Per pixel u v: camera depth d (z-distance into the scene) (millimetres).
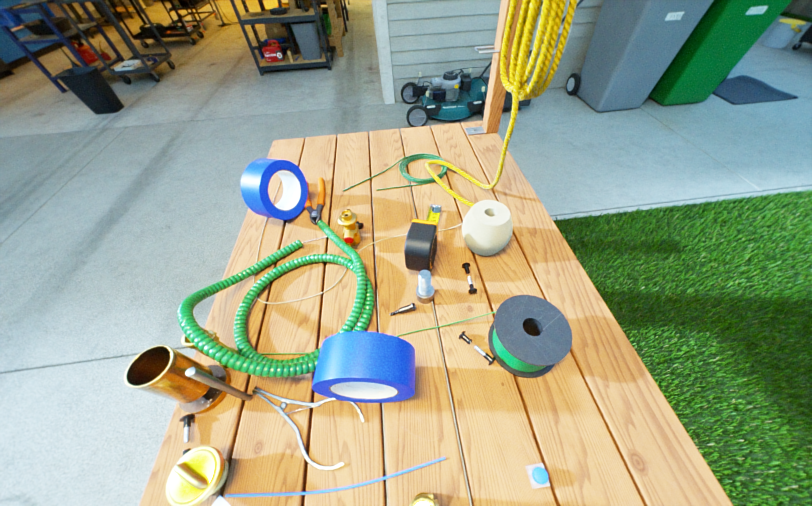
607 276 1523
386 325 440
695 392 1154
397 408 366
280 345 425
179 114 2947
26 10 2857
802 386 1149
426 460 331
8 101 3296
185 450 334
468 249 534
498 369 394
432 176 656
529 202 614
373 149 769
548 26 367
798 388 1139
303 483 324
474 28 2577
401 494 312
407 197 636
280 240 566
